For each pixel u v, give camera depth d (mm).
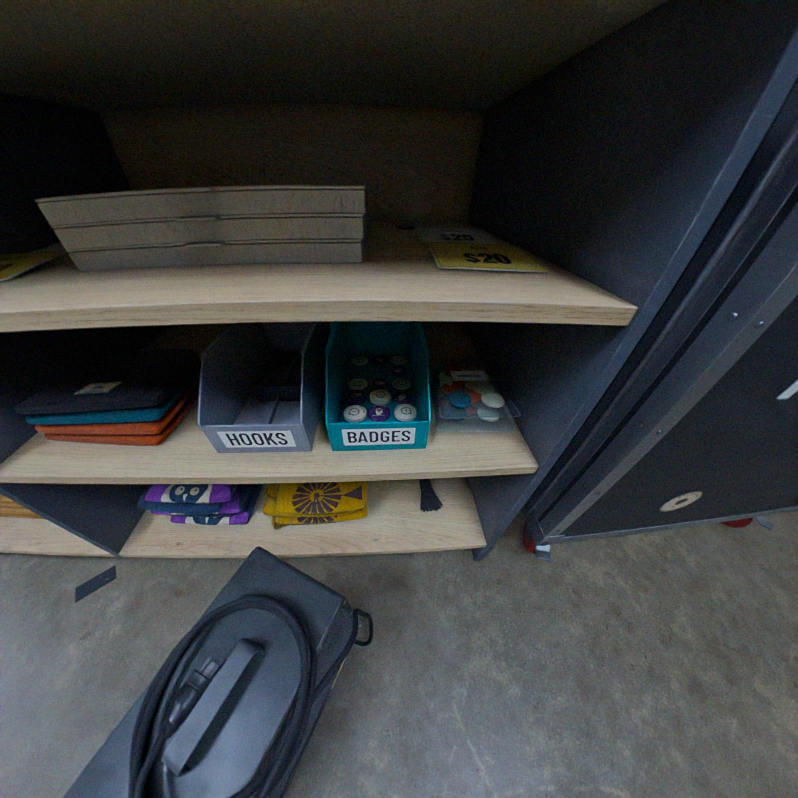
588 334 276
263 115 490
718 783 352
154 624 513
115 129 475
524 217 389
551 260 332
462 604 573
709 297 233
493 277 261
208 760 223
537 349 373
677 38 160
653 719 421
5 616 488
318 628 313
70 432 354
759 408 288
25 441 367
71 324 192
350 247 277
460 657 501
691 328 251
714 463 371
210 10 201
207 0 188
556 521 476
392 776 377
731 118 139
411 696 455
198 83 365
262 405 448
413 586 599
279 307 199
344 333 516
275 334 537
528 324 394
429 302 204
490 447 398
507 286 240
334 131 517
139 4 183
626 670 478
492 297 214
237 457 369
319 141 526
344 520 564
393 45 269
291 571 361
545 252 343
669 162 179
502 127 438
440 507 630
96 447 369
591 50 236
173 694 257
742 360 234
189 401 441
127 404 337
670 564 632
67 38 215
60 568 573
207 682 253
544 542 524
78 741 371
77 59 257
